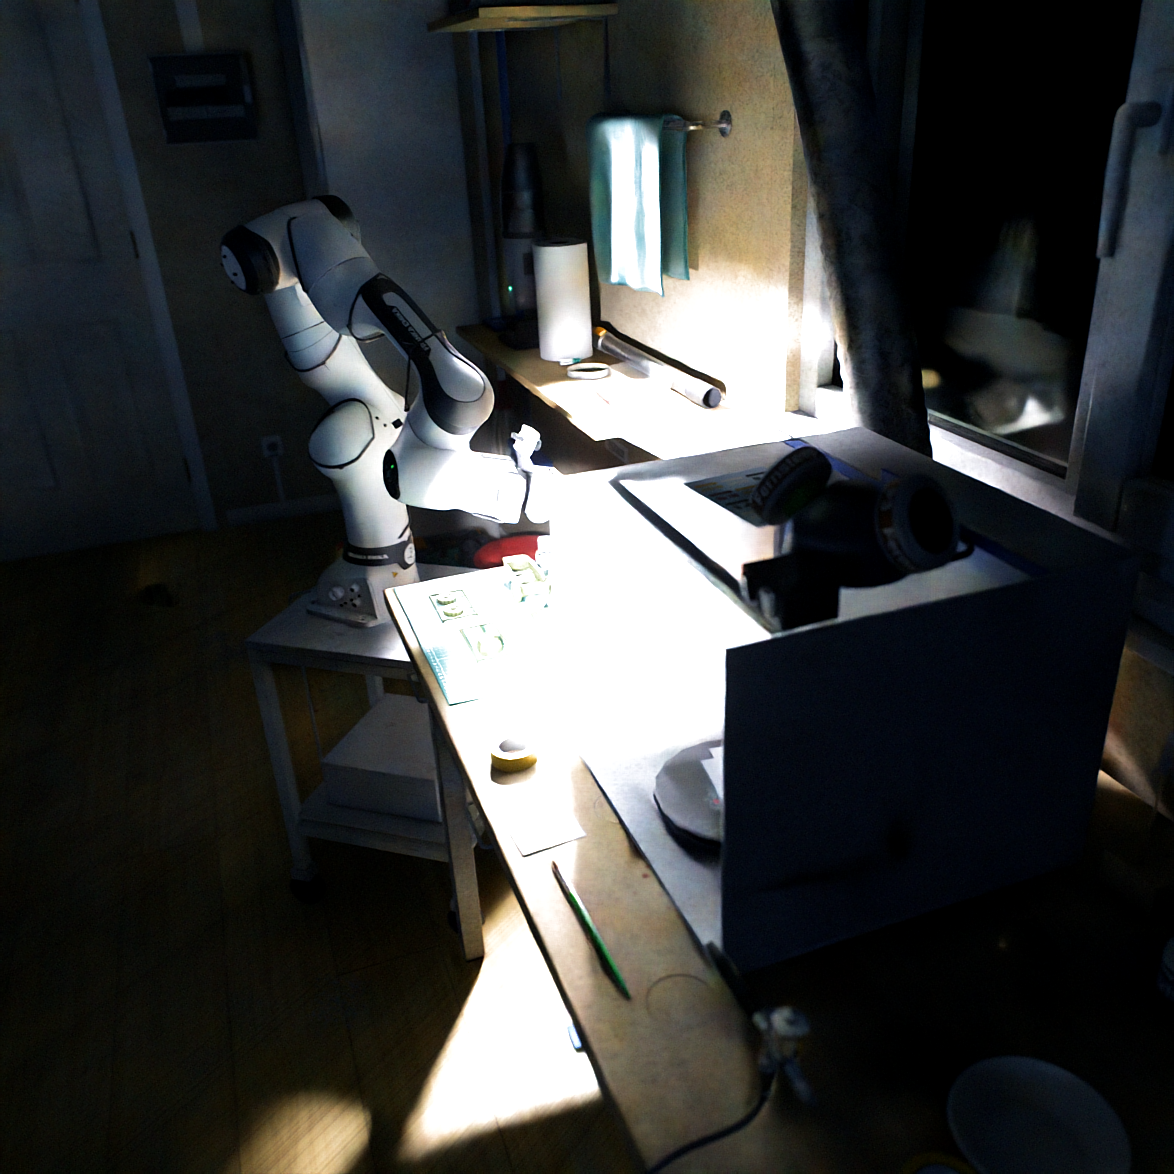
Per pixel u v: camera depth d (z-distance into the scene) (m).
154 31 3.332
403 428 1.514
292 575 3.605
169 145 3.392
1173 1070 0.811
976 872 0.973
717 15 1.634
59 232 3.467
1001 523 0.951
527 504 1.545
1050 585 0.855
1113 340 1.042
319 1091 1.728
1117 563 0.872
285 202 3.657
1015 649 0.871
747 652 0.773
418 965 1.965
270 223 1.579
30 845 2.346
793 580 0.796
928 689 0.855
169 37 3.352
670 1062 0.839
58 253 3.492
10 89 3.270
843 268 1.228
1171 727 1.066
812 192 1.253
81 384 3.672
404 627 1.545
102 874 2.245
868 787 0.877
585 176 2.297
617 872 1.043
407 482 1.465
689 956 0.939
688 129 1.645
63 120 3.355
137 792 2.506
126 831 2.374
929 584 0.988
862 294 1.221
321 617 1.928
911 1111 0.790
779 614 0.783
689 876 1.025
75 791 2.523
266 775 2.542
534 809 1.138
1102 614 0.891
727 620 1.276
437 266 3.308
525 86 2.554
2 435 3.651
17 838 2.371
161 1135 1.671
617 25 1.987
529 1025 1.827
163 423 3.813
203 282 3.669
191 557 3.791
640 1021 0.877
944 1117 0.784
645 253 1.866
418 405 1.474
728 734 0.799
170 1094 1.739
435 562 3.103
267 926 2.078
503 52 2.541
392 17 2.990
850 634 0.801
